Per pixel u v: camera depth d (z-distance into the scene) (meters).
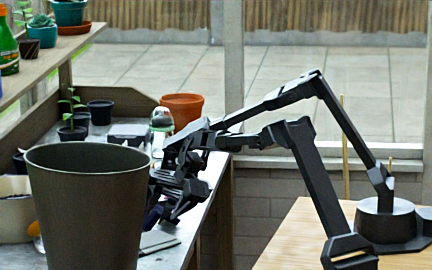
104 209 2.181
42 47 3.143
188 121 3.384
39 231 2.452
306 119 2.157
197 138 2.399
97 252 2.220
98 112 3.497
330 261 2.026
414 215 2.478
